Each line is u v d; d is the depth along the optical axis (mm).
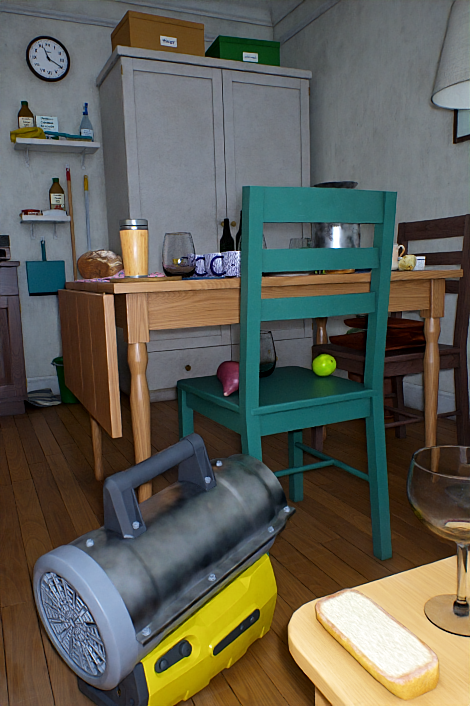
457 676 516
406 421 2073
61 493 2038
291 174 3619
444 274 1815
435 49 2737
